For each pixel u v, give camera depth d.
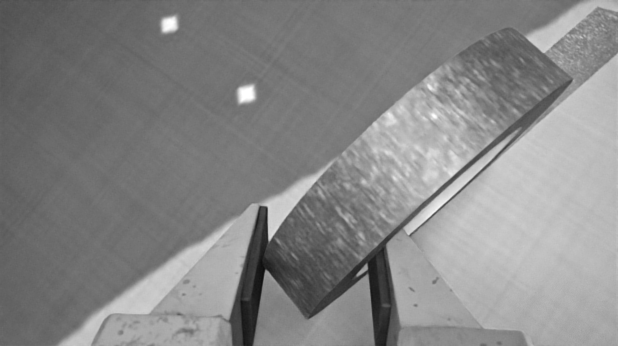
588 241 0.158
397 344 0.085
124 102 0.186
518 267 0.158
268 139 0.177
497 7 0.178
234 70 0.184
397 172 0.088
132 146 0.182
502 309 0.156
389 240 0.104
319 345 0.160
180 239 0.172
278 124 0.177
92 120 0.186
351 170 0.090
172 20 0.191
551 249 0.158
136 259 0.172
